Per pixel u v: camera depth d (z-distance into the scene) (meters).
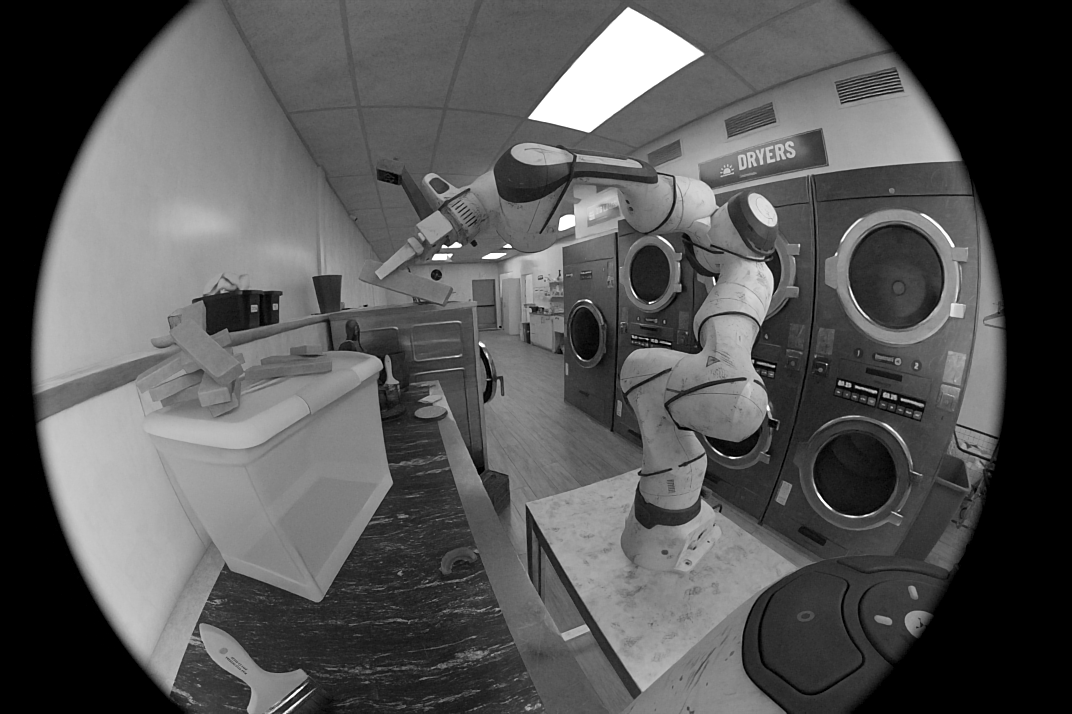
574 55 1.107
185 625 0.163
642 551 0.442
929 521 0.509
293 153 1.472
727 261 0.446
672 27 0.791
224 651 0.095
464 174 2.827
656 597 0.369
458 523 0.486
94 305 0.264
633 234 2.211
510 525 1.676
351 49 0.877
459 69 1.206
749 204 0.362
